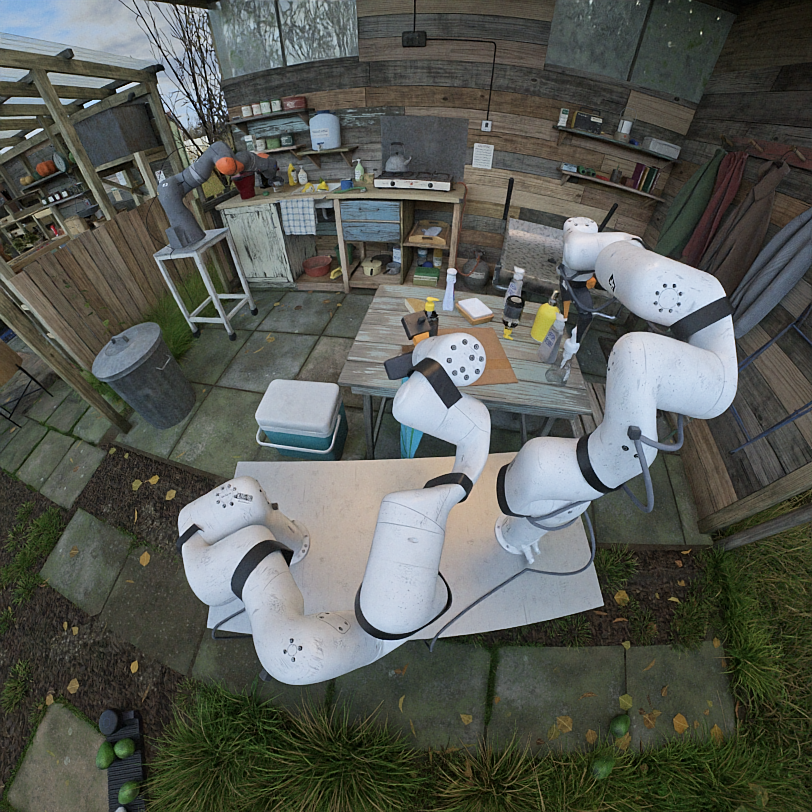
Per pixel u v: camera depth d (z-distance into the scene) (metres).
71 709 0.645
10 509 1.132
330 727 0.785
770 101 0.726
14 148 1.671
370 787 0.609
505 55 1.280
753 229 0.899
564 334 1.086
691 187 1.240
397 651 0.984
